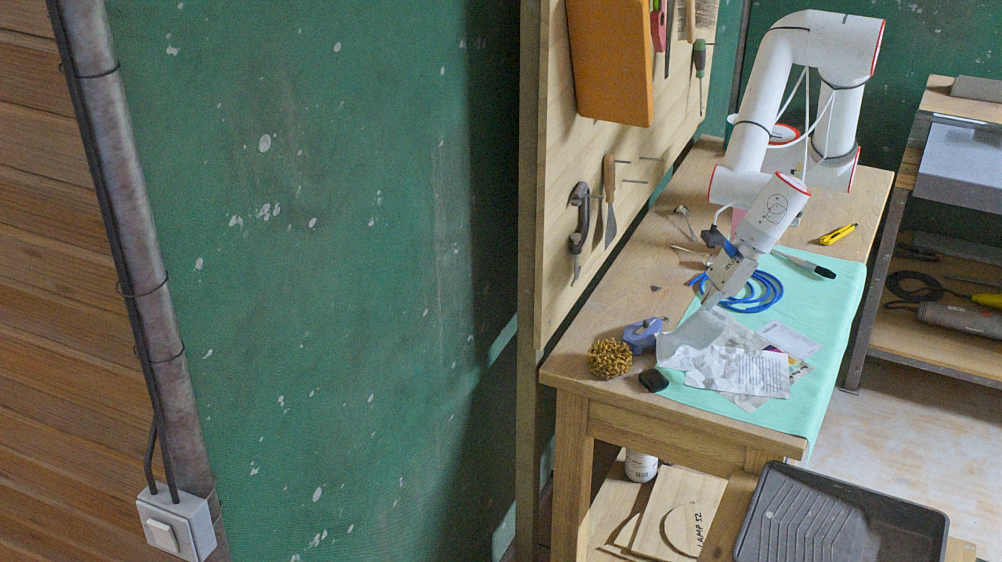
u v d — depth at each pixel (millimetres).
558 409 2211
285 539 1580
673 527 2612
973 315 3284
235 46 1181
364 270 1603
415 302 1807
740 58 3839
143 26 1040
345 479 1720
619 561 2568
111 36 978
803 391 2075
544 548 2868
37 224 1685
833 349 2184
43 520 2264
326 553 1722
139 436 1900
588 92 1871
